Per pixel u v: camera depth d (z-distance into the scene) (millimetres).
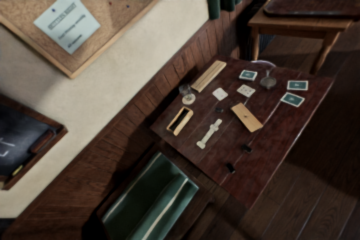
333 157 1164
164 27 904
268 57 1885
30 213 850
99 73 771
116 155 1111
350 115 1261
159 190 1069
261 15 1191
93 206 1193
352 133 1196
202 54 1262
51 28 567
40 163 773
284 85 830
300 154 1253
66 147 828
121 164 1191
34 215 881
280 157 665
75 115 784
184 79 1245
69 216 1068
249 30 1470
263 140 727
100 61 749
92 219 1253
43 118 667
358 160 1104
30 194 810
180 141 894
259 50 1759
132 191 1138
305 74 817
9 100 567
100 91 816
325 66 1555
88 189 1074
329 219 1010
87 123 847
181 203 909
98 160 1019
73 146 853
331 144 1210
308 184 1139
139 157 1307
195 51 1184
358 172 1072
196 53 1203
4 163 651
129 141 1137
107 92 845
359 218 964
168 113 1043
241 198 642
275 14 1107
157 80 1054
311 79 791
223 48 1429
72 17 593
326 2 977
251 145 735
